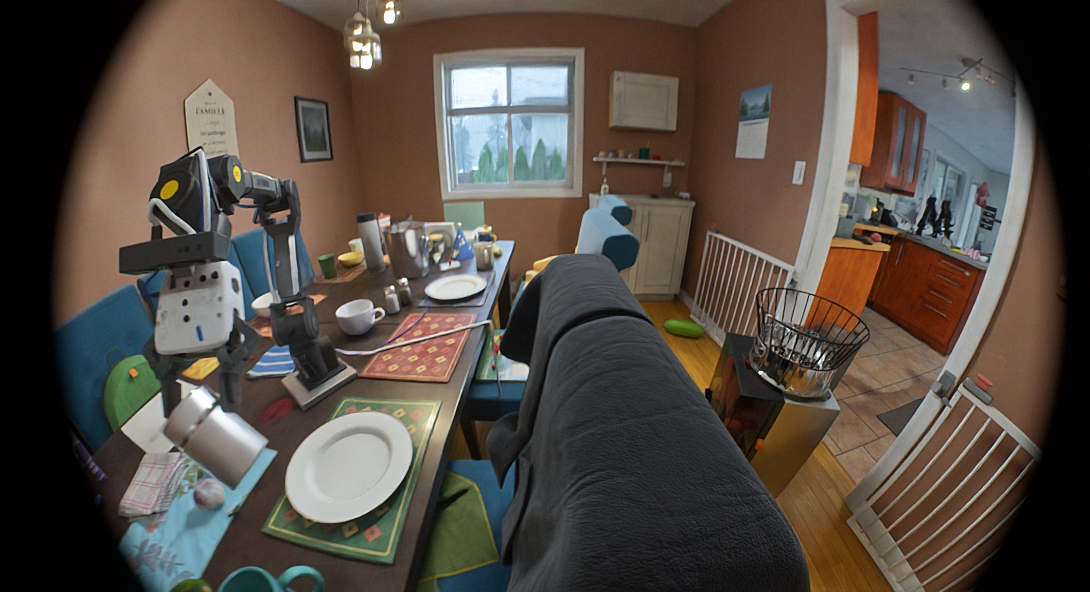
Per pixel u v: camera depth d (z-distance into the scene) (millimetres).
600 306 301
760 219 1529
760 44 1243
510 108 2140
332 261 1065
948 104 1330
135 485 172
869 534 645
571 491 153
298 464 333
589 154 2317
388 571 245
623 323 269
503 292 1606
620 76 1899
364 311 691
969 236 2779
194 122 722
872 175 2207
